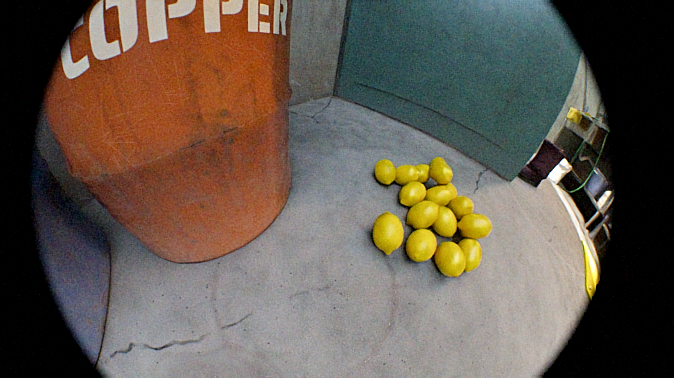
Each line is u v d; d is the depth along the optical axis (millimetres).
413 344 162
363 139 568
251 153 176
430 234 246
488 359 117
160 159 99
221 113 123
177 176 121
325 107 773
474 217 247
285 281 221
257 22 102
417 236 247
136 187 102
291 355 150
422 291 222
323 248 268
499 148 503
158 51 61
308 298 208
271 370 132
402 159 505
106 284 125
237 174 173
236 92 124
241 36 99
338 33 685
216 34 83
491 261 258
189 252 193
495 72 381
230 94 121
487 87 433
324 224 303
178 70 78
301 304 201
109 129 64
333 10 568
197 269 208
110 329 85
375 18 556
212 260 224
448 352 145
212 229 187
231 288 200
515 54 288
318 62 711
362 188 385
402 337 171
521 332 128
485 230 228
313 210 323
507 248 282
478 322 171
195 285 190
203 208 160
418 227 290
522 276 220
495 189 467
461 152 642
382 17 536
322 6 516
